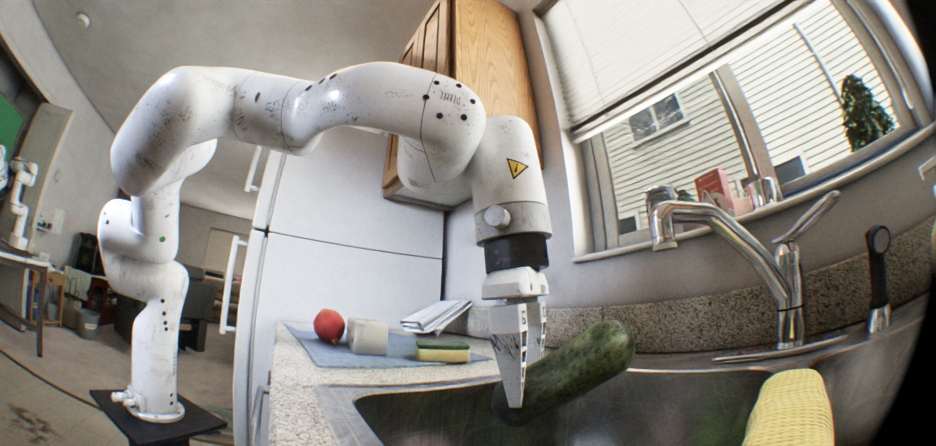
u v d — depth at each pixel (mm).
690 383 241
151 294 372
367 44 1688
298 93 272
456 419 322
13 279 756
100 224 302
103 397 252
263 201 947
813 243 190
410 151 263
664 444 227
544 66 901
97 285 1987
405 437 287
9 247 561
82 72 1516
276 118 269
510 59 932
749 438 65
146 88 1922
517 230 252
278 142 283
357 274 1021
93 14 1037
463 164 277
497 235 259
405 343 691
